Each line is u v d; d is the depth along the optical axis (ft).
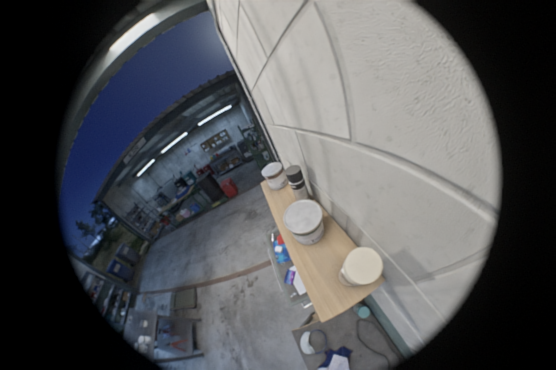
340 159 0.719
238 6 0.417
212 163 16.074
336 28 0.210
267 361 1.425
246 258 5.839
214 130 15.728
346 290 0.701
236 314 3.319
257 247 6.241
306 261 1.083
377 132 0.369
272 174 2.014
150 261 7.440
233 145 17.808
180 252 7.589
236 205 10.253
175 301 3.709
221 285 4.728
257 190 10.891
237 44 1.054
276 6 0.268
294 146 1.461
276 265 2.592
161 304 3.599
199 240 8.168
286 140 1.640
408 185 0.317
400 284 0.435
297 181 1.402
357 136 0.486
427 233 0.252
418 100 0.164
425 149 0.208
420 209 0.280
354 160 0.593
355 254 0.501
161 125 5.854
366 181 0.569
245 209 9.372
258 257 5.695
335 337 1.018
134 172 10.417
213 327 2.749
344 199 0.910
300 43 0.391
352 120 0.472
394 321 0.477
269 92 1.187
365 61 0.233
